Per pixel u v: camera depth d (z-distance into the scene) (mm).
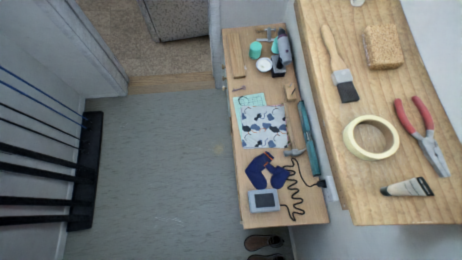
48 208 1870
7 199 1427
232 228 2039
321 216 1222
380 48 626
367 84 625
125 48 2629
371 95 615
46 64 1949
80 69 2024
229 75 1488
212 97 2439
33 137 1777
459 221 525
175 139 2294
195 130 2323
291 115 1398
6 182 1565
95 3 2812
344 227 1112
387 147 561
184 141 2287
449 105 593
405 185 477
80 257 1991
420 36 652
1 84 1595
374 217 524
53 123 1978
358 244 1021
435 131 585
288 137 1342
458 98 575
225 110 2391
